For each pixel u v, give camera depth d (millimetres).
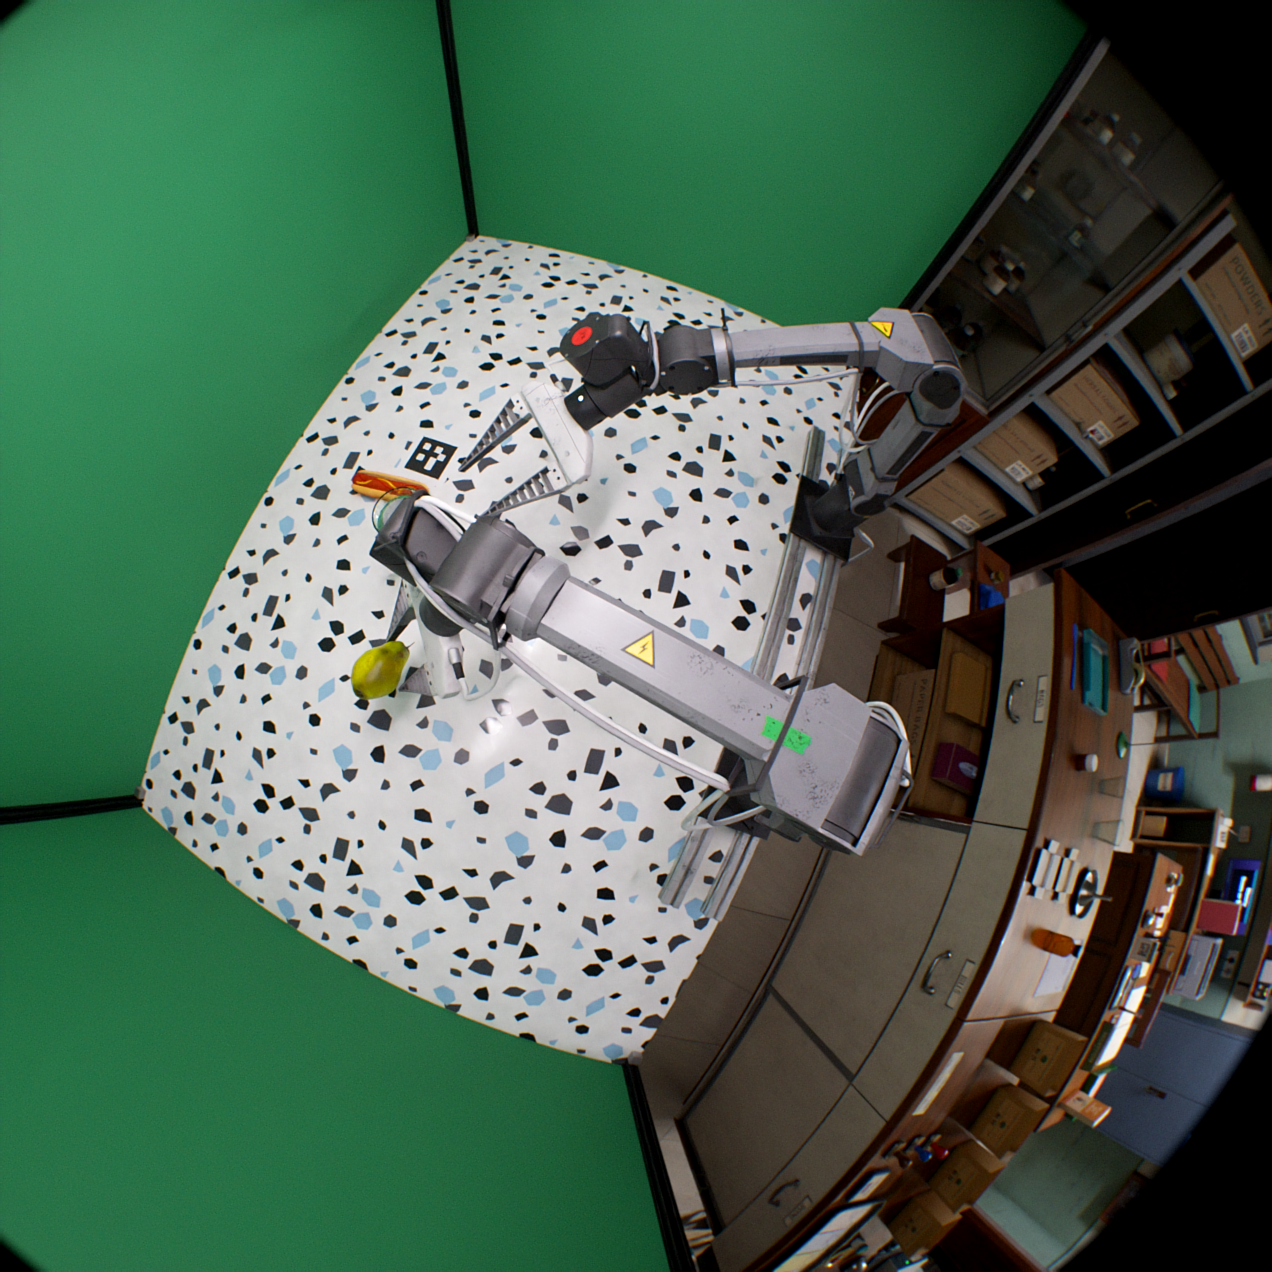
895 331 294
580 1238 187
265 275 480
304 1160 199
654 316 823
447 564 272
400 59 348
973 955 533
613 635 255
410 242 725
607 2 257
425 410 770
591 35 330
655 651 249
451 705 665
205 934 446
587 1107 418
